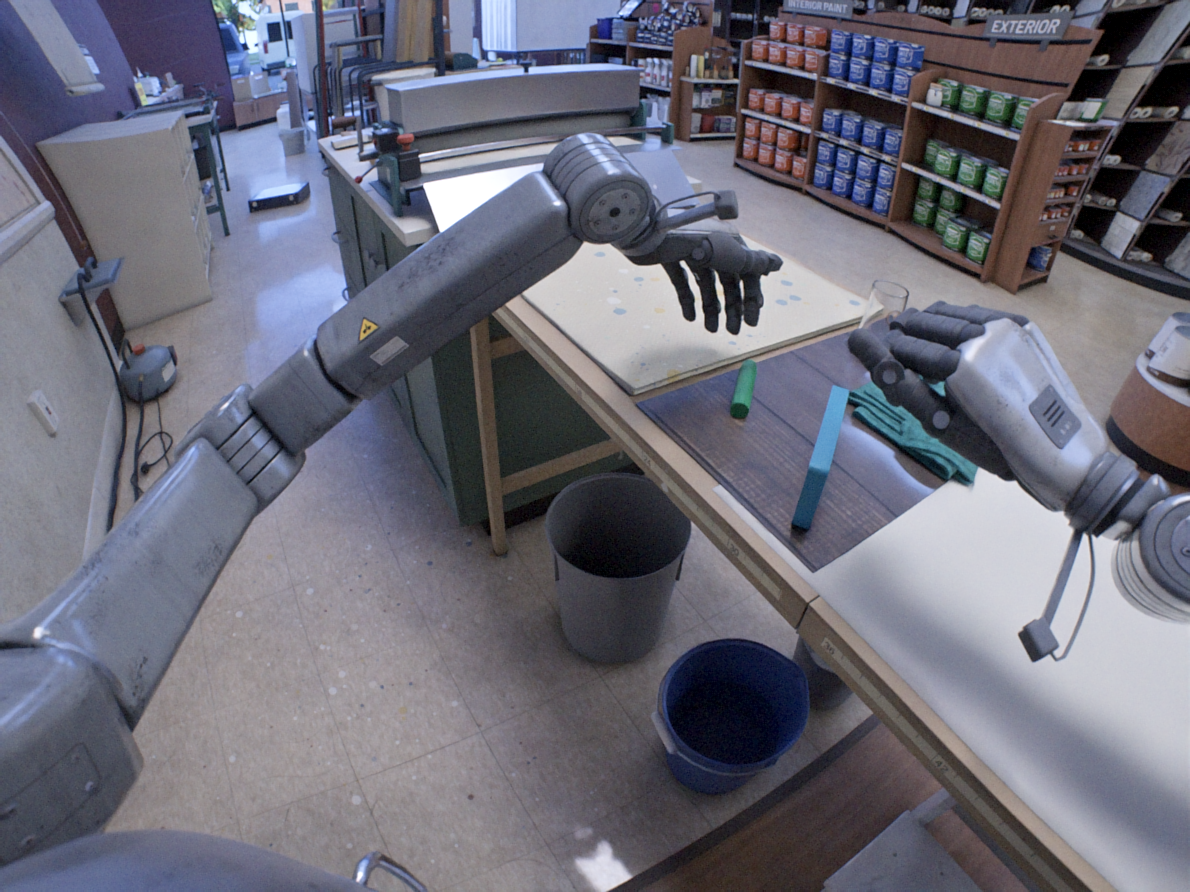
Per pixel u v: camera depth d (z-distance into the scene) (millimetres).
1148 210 3478
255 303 2880
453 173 1146
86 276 1748
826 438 563
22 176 1696
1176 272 3518
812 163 4225
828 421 584
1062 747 379
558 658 1418
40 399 1377
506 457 1554
